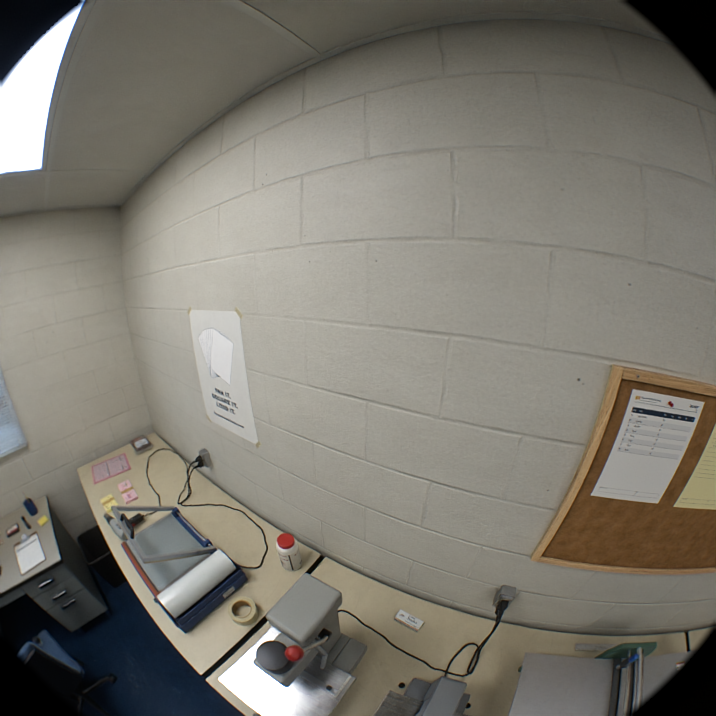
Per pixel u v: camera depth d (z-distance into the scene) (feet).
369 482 2.720
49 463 3.853
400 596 2.866
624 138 0.877
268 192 2.394
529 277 1.541
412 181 1.737
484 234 1.613
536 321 1.590
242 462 4.012
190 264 3.395
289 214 2.341
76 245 4.049
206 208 2.944
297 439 3.106
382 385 2.332
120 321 5.473
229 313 3.150
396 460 2.469
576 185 1.193
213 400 3.933
